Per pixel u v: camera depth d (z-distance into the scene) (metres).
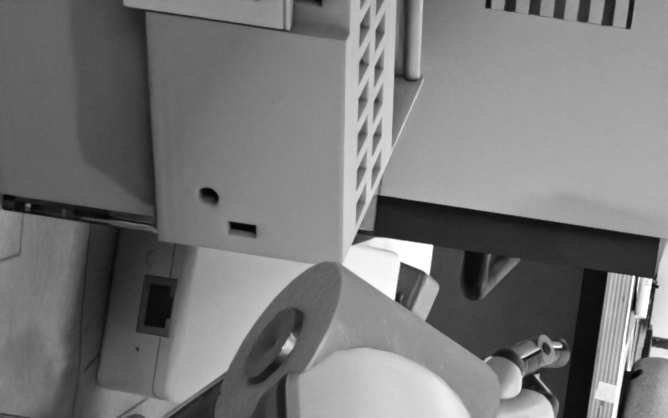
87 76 0.340
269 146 0.335
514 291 2.563
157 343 0.519
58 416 0.506
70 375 0.510
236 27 0.321
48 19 0.334
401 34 0.400
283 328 0.119
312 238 0.345
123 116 0.344
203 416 0.125
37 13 0.334
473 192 0.701
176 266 0.517
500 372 0.822
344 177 0.337
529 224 0.717
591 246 0.716
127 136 0.346
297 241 0.346
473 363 0.123
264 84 0.327
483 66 0.693
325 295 0.118
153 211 0.355
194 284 0.517
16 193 0.357
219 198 0.343
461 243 0.720
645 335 2.293
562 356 0.879
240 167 0.338
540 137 0.696
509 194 0.700
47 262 0.480
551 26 0.689
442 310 2.574
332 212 0.341
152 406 0.596
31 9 0.333
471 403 0.121
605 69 0.690
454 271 2.564
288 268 0.546
